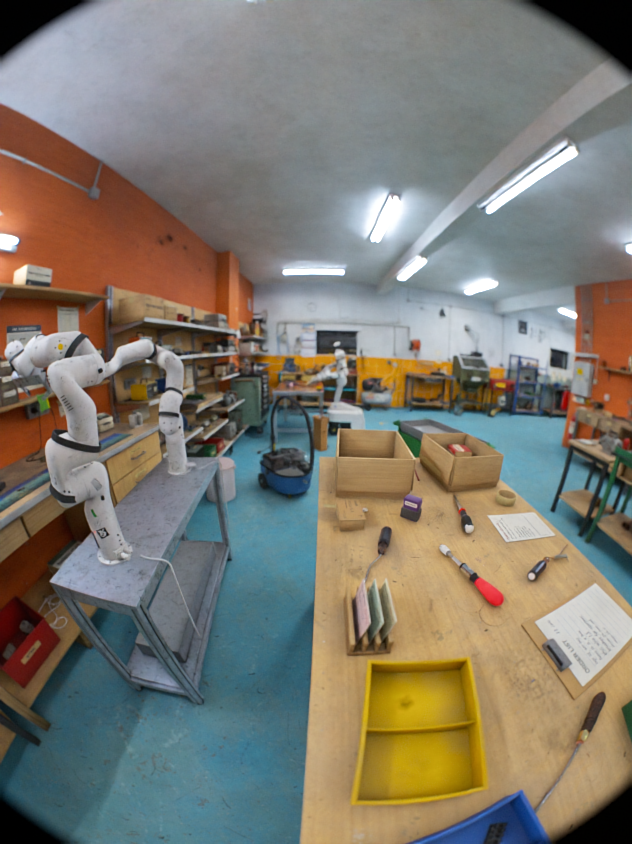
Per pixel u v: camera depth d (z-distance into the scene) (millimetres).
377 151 1394
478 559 589
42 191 704
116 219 1493
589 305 2766
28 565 935
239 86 707
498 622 390
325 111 985
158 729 554
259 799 333
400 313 6204
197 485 1199
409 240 3188
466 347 6307
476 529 714
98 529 620
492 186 1278
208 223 2689
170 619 950
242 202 2277
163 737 523
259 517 2237
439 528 741
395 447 1195
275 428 3996
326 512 854
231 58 467
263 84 715
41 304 1048
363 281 5823
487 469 923
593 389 2975
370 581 564
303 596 1434
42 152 517
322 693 309
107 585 567
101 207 1278
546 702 180
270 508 2379
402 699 280
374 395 6212
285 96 838
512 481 2696
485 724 195
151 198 1837
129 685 720
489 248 2845
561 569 472
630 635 184
